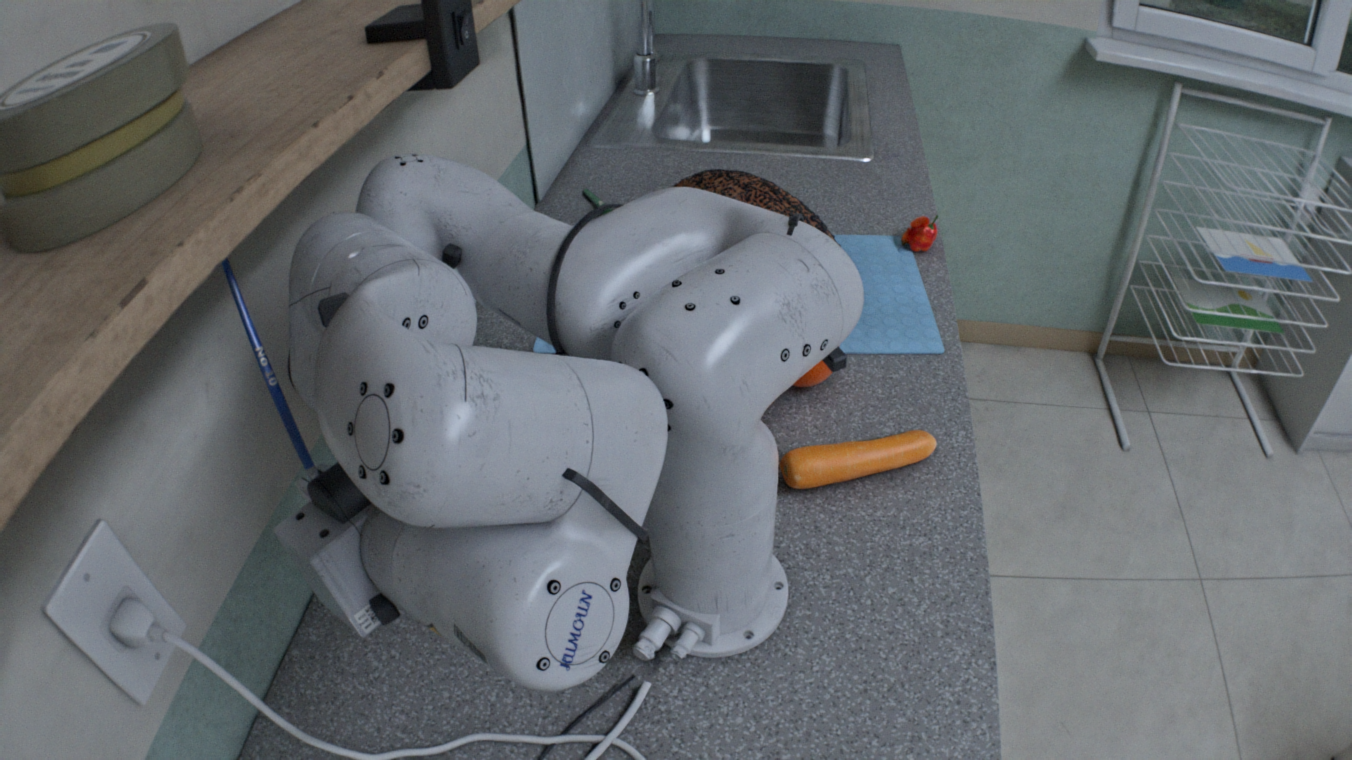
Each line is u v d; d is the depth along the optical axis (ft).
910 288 3.268
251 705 1.818
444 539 1.145
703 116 5.853
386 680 1.937
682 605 1.964
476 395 0.941
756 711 1.887
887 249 3.502
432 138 2.761
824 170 4.130
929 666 1.962
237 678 1.768
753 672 1.977
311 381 1.643
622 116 4.737
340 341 1.043
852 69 5.376
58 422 0.613
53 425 0.606
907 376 2.859
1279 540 5.513
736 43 5.876
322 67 1.261
